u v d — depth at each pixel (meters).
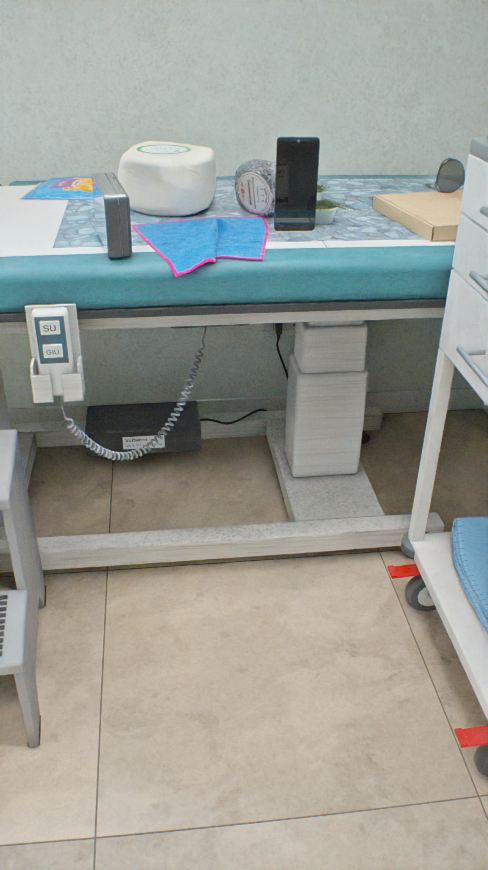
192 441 1.818
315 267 1.204
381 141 1.786
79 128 1.691
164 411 1.860
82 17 1.572
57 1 1.550
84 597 1.525
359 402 1.651
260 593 1.544
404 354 2.103
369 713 1.291
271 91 1.698
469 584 1.306
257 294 1.213
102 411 1.856
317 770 1.194
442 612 1.305
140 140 1.721
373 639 1.438
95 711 1.286
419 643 1.430
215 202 1.501
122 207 1.145
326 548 1.592
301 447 1.696
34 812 1.123
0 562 1.509
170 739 1.241
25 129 1.677
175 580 1.574
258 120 1.728
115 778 1.177
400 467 1.948
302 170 1.278
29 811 1.124
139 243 1.263
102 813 1.125
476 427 2.127
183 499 1.817
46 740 1.234
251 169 1.362
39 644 1.415
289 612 1.498
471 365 1.040
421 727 1.266
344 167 1.809
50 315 1.150
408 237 1.315
